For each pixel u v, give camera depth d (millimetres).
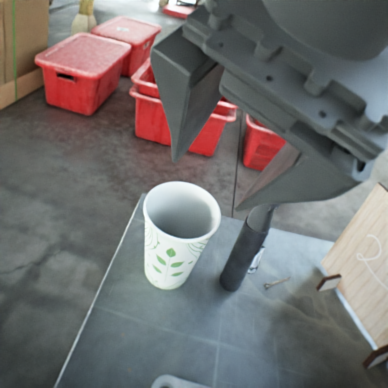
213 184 1697
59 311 947
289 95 98
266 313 333
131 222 409
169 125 153
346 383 285
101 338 276
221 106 1700
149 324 297
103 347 269
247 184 1757
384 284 319
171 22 4467
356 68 105
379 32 97
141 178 1613
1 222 1175
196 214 354
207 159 1884
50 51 1928
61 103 1971
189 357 278
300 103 97
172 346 284
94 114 2029
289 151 139
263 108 107
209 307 327
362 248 351
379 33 97
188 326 304
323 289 371
